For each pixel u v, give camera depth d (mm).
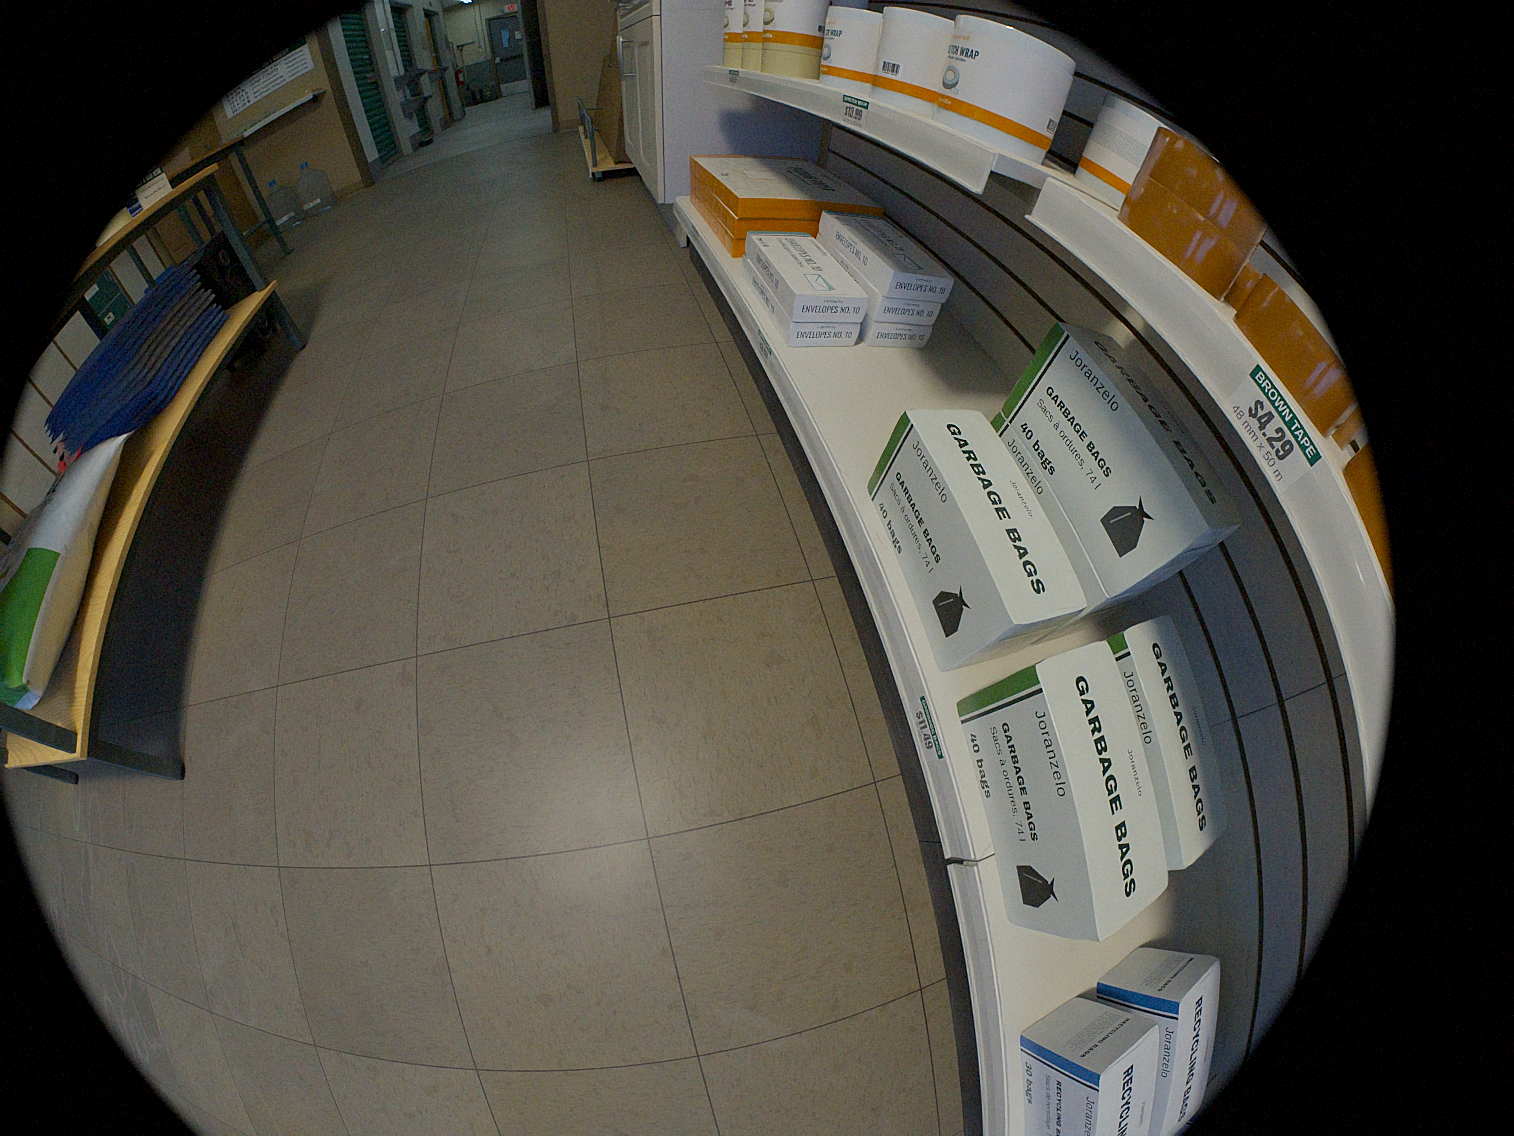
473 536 706
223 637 635
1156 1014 188
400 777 560
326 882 493
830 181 675
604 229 1178
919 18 145
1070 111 217
